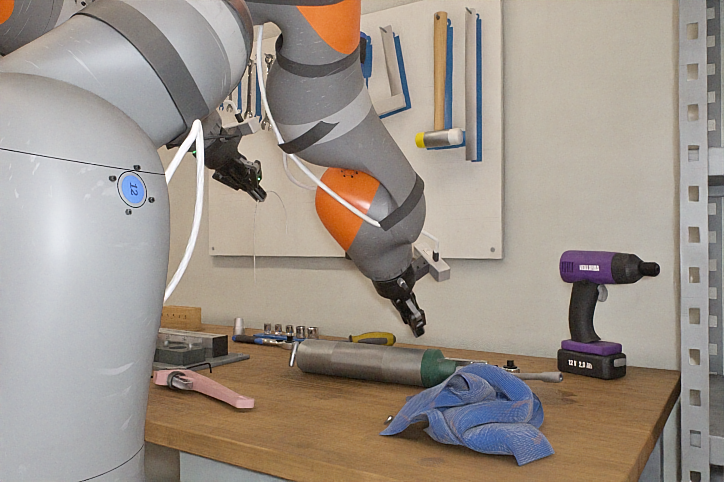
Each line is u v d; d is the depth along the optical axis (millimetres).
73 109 383
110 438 404
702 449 735
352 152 814
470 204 1338
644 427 765
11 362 354
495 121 1307
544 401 892
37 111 366
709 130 1107
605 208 1204
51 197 354
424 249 1091
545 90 1269
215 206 1769
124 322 393
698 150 741
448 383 749
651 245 1158
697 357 1116
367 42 1485
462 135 1314
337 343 1058
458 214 1353
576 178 1234
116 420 407
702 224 736
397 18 1440
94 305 372
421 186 898
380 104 1420
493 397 749
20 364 356
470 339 1358
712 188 1065
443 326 1394
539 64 1276
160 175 426
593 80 1217
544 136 1270
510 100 1310
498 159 1303
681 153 748
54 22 854
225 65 550
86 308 369
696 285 739
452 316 1382
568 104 1243
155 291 418
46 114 368
